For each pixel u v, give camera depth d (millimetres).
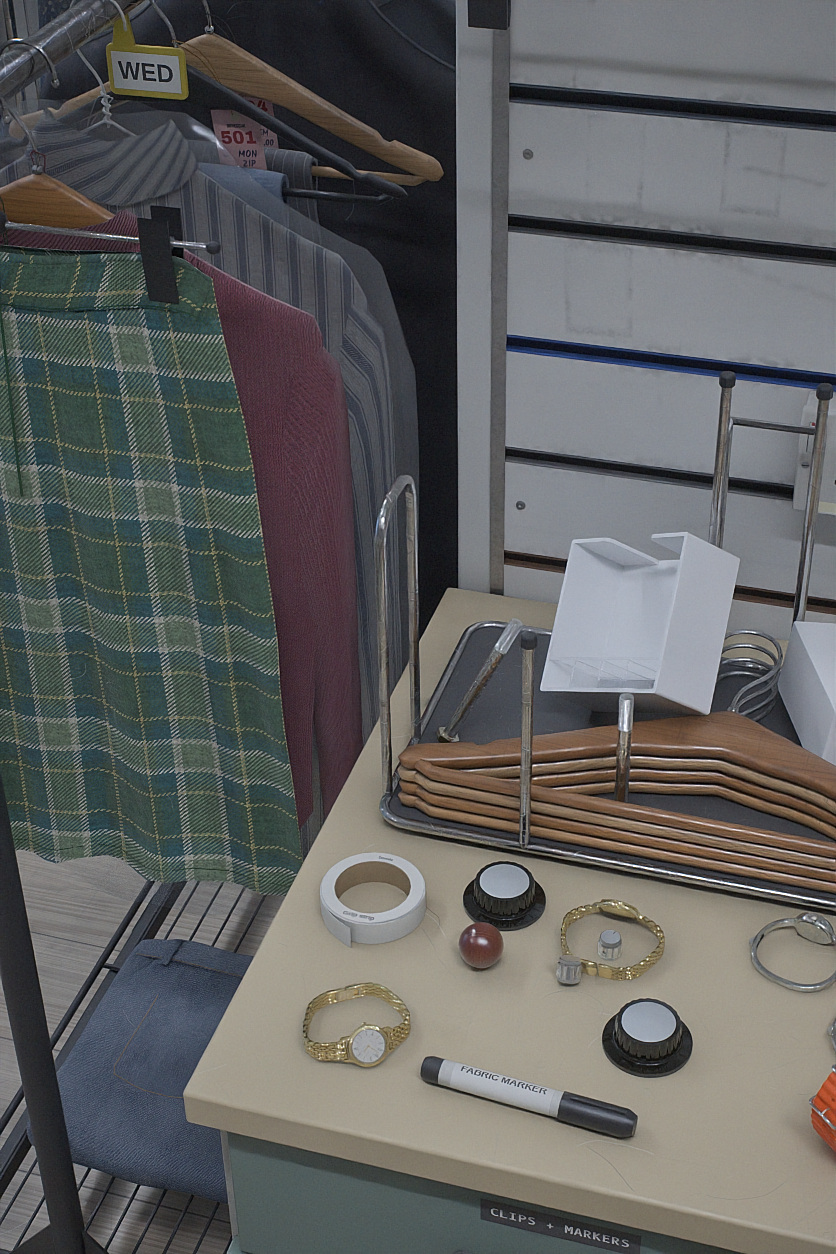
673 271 1416
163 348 1411
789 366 1432
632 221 1404
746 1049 1199
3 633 1620
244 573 1500
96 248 1469
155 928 2375
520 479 1558
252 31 1844
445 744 1360
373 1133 1149
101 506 1503
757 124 1335
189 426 1442
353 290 1577
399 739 1462
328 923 1288
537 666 1516
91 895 2635
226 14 1842
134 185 1573
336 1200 1212
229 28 1737
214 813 1681
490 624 1560
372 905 1312
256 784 1641
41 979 2505
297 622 1614
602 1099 1168
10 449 1500
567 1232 1161
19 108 4355
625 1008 1202
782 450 1473
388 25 1827
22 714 1668
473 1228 1187
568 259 1436
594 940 1281
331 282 1577
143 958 2237
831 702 1339
